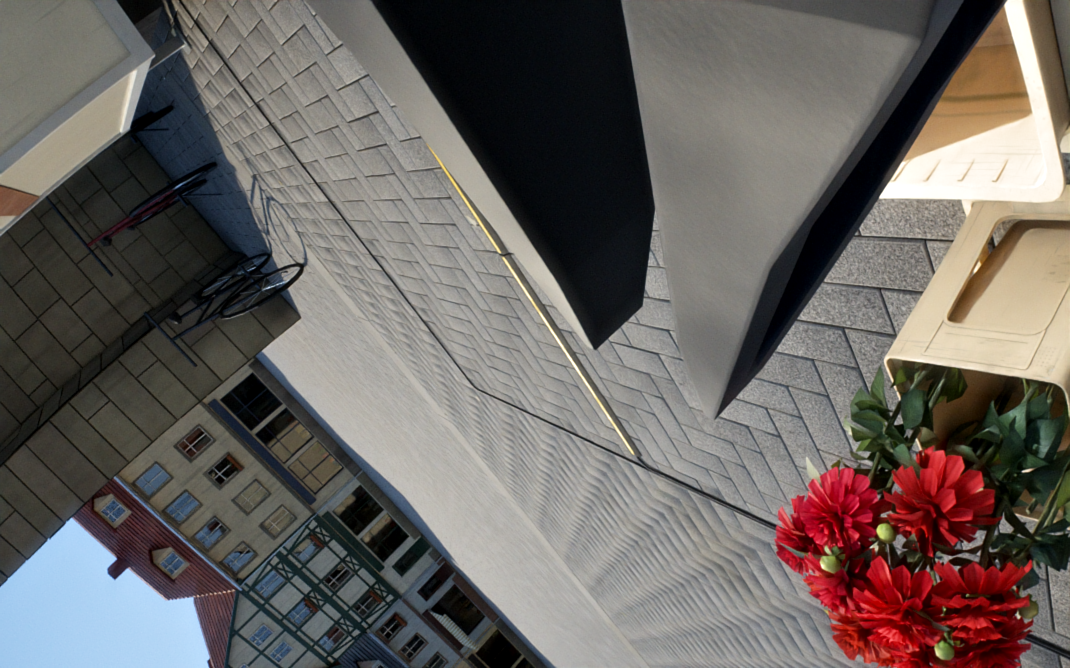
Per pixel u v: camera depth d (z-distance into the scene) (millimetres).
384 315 4458
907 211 1036
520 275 2299
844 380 1440
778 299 60
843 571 647
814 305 1345
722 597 3271
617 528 3856
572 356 2467
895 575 603
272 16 2327
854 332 1315
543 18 70
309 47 2272
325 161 3033
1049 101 416
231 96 3430
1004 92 565
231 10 2565
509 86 70
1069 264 730
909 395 719
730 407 1890
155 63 3288
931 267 1078
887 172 62
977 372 869
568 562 6122
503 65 68
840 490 651
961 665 611
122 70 1770
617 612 6076
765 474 2019
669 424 2280
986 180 503
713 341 64
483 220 2201
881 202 1061
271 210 4744
